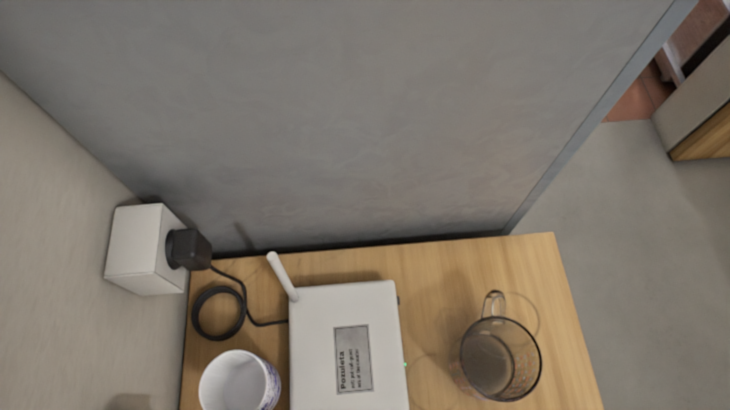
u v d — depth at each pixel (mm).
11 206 278
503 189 494
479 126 375
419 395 493
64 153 334
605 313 1368
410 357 510
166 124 336
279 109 331
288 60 286
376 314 494
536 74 320
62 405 310
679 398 1265
